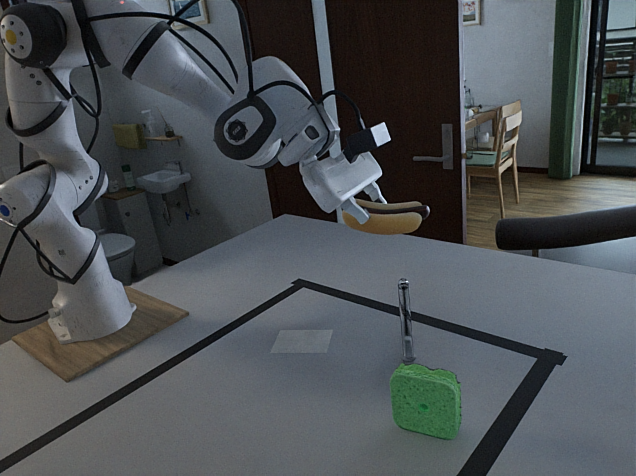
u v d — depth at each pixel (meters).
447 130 1.902
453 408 0.724
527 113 4.825
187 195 3.280
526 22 4.544
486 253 1.333
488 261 1.288
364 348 0.998
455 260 1.316
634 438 0.715
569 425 0.752
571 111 4.419
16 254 1.766
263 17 2.295
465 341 0.979
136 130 3.332
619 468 0.672
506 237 1.810
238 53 2.578
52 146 0.994
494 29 4.742
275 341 1.059
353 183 0.820
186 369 1.004
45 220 1.003
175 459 0.783
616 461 0.683
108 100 3.588
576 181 4.597
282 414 0.849
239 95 0.828
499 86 4.903
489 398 0.825
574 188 4.427
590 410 0.774
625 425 0.739
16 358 1.122
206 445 0.803
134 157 3.643
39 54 0.837
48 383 1.016
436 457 0.726
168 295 1.327
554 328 0.984
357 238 1.539
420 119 1.969
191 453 0.791
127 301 1.220
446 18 1.761
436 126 1.935
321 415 0.835
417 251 1.398
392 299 1.166
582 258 2.187
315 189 0.774
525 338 0.965
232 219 3.139
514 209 4.127
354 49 2.047
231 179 2.998
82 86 3.469
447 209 2.037
